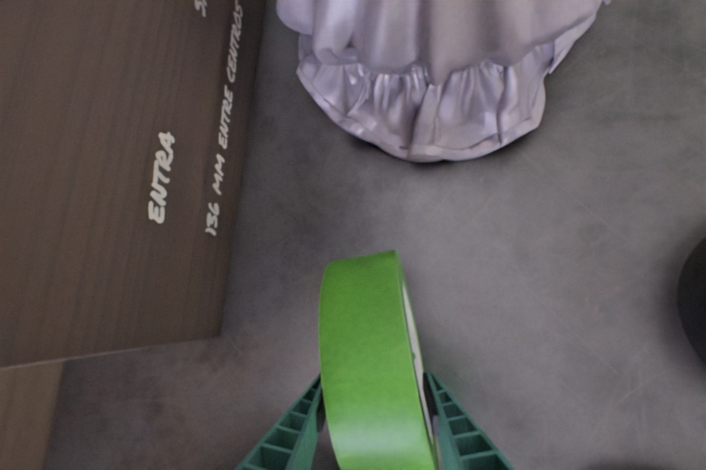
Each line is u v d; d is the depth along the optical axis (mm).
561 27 169
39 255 141
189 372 270
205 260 249
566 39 222
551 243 232
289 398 249
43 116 140
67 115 150
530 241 235
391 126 255
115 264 176
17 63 131
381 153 270
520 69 218
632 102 238
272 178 287
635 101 238
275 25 317
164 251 209
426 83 222
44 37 139
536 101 238
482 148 249
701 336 195
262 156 293
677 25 241
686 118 229
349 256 260
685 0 243
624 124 236
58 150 147
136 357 282
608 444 204
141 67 187
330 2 179
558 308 224
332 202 271
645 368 208
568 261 228
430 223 252
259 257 276
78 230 156
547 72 255
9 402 264
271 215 280
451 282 241
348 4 179
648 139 231
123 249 180
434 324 238
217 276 264
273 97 302
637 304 215
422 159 259
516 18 163
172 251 216
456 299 238
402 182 262
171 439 262
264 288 270
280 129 294
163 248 208
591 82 247
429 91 223
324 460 236
